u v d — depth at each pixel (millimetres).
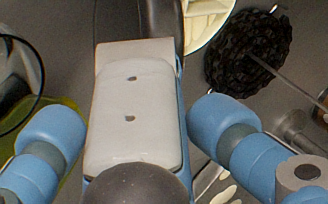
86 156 99
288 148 183
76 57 355
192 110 206
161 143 101
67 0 324
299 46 553
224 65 451
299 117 625
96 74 128
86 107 386
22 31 310
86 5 337
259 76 500
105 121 106
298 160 176
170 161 100
